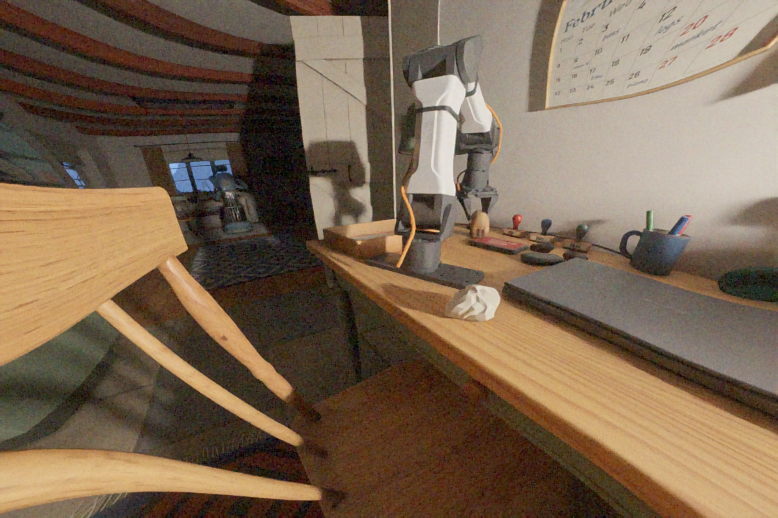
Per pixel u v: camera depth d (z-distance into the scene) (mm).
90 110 2313
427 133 292
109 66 1615
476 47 252
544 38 413
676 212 359
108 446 579
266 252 2726
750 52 264
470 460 302
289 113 3318
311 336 1213
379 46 965
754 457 101
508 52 484
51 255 86
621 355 180
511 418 225
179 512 447
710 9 278
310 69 1021
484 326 238
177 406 742
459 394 429
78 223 102
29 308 75
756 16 263
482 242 519
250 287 1800
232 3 1125
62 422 641
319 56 974
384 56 995
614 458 103
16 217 79
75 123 2653
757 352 144
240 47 1400
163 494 476
